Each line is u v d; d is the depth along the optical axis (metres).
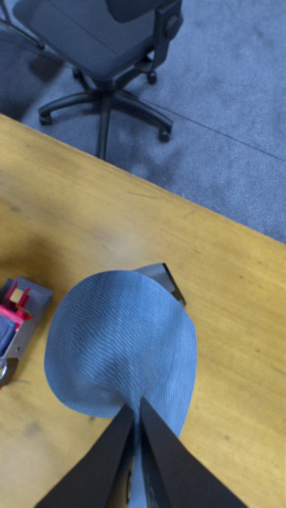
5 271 0.282
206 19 1.590
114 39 0.856
